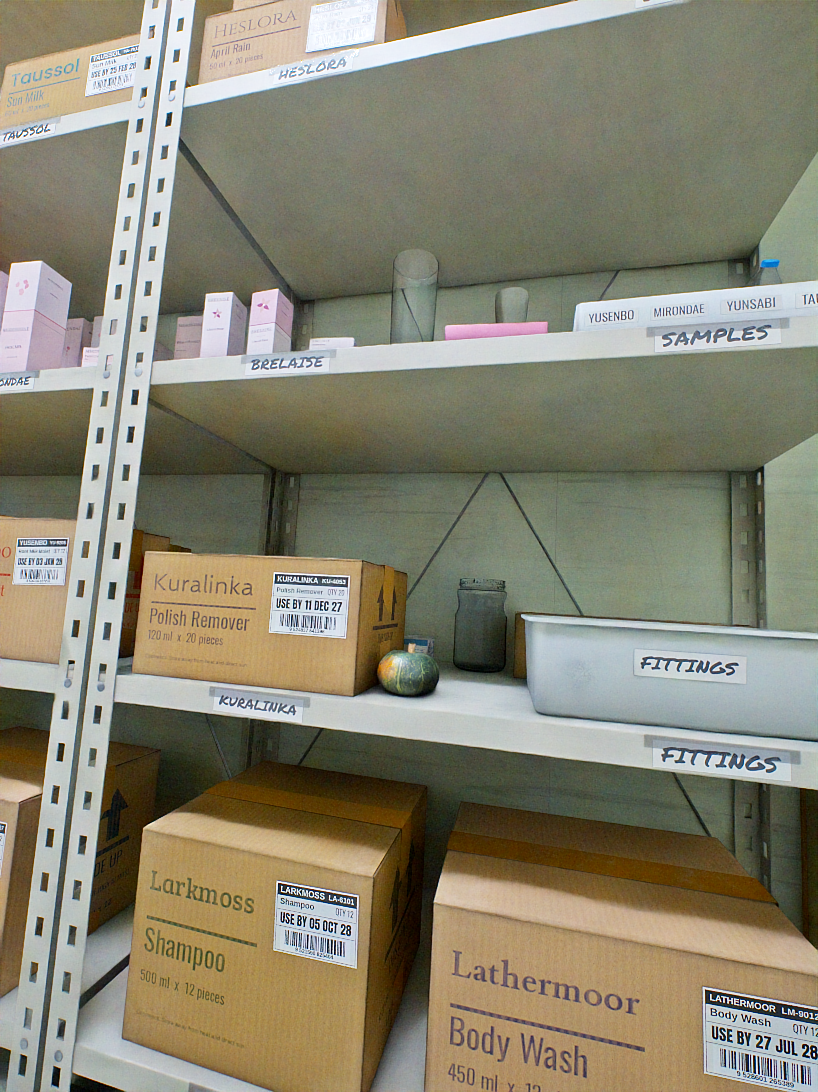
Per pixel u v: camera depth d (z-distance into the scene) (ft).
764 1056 1.392
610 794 2.856
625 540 2.995
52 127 2.423
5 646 2.188
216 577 1.975
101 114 2.356
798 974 1.401
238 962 1.777
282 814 2.117
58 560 2.175
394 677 1.843
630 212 2.682
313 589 1.871
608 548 3.013
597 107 2.132
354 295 3.564
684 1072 1.432
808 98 2.042
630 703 1.617
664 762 1.486
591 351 1.680
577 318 1.813
